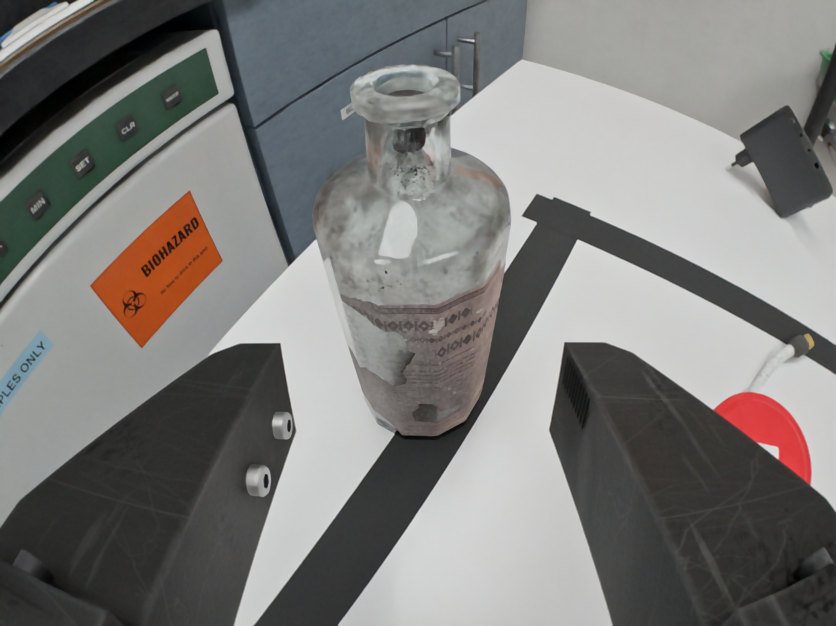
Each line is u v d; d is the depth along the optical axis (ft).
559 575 0.527
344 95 1.668
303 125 1.548
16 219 0.703
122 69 0.903
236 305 1.630
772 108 2.329
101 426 1.174
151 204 1.094
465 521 0.583
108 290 1.059
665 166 1.073
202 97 1.077
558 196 0.983
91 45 0.643
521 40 3.078
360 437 0.663
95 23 0.618
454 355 0.470
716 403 0.664
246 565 0.216
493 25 2.536
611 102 1.290
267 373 0.284
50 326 0.901
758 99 2.361
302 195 1.736
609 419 0.230
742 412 0.417
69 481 0.167
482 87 2.831
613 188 1.005
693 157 1.112
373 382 0.539
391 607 0.511
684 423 0.221
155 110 0.957
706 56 2.399
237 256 1.528
